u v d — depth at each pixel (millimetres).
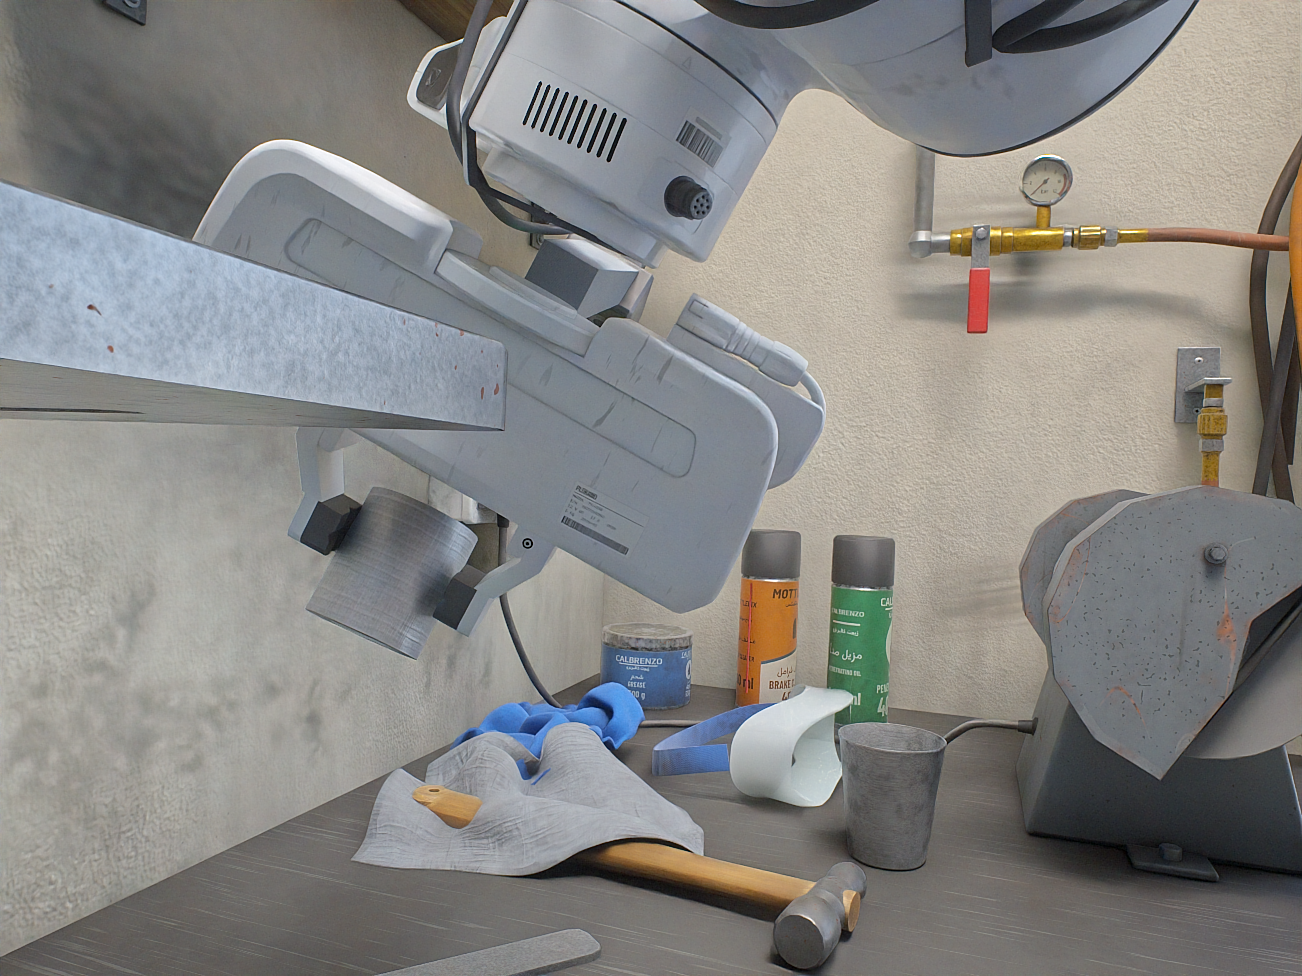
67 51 465
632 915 513
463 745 732
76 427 479
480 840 587
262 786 619
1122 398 996
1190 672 540
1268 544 528
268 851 576
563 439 288
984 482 1041
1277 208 912
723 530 288
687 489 288
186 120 537
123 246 105
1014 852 627
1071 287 1013
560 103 247
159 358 110
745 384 294
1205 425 895
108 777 506
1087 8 187
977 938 503
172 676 545
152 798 535
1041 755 695
